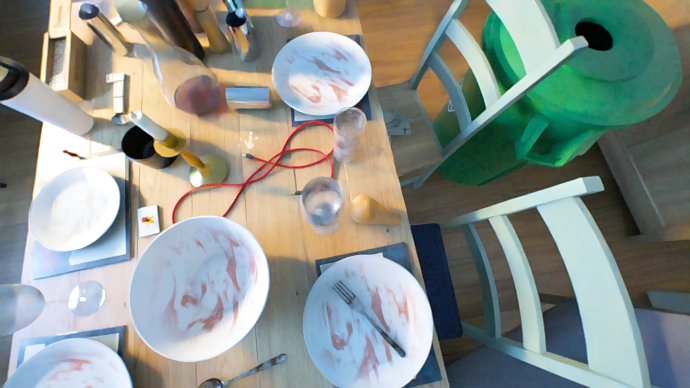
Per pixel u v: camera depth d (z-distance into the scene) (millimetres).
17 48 1631
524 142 801
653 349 694
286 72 664
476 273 1283
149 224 570
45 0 1735
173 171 609
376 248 559
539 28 560
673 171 1112
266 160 617
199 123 642
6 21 1687
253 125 642
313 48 686
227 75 680
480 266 708
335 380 474
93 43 705
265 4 744
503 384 760
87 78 676
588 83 700
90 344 489
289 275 548
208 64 689
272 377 499
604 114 696
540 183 1408
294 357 508
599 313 436
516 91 622
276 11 737
